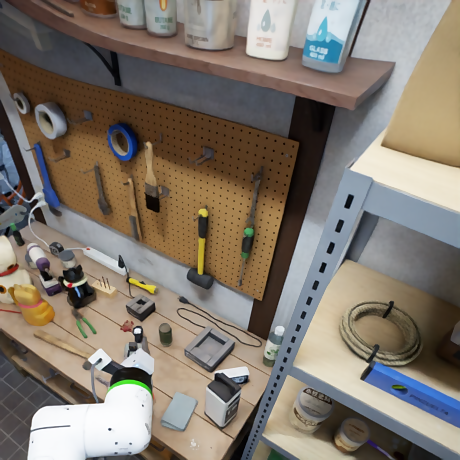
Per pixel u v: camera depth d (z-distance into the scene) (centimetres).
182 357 138.2
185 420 120.4
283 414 115.0
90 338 142.5
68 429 62.8
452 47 39.5
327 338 80.9
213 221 115.8
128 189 125.9
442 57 40.0
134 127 107.9
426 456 107.4
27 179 168.3
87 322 145.8
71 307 152.5
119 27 75.6
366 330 82.8
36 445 61.7
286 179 91.5
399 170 43.9
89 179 138.3
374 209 44.2
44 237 181.5
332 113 75.8
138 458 198.8
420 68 41.0
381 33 64.3
